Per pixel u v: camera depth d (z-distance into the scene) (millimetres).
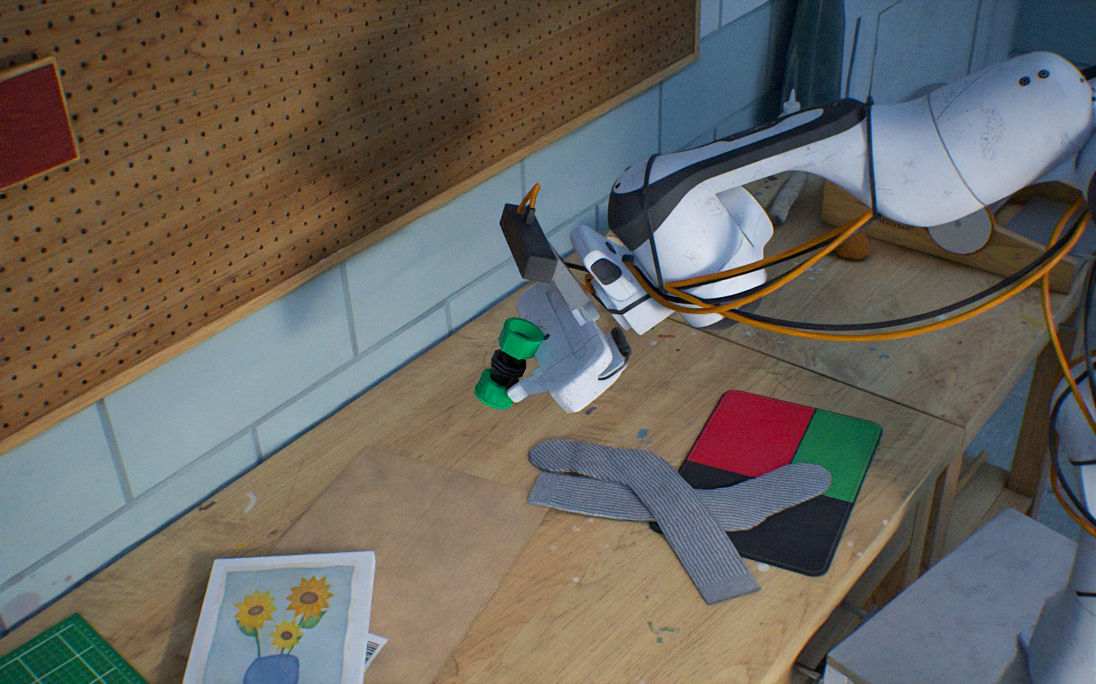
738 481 1650
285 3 1479
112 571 1555
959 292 2030
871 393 1814
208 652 1407
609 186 2241
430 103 1744
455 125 1803
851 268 2107
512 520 1602
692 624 1445
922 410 1771
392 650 1424
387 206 1744
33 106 1214
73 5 1262
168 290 1482
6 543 1448
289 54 1510
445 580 1515
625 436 1745
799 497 1612
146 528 1616
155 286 1465
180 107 1408
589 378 1217
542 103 1954
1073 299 2030
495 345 1950
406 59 1676
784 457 1689
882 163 1041
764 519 1582
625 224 1134
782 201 2252
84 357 1417
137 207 1407
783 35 2588
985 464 2583
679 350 1919
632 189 1131
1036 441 2423
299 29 1509
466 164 1853
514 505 1626
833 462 1676
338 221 1675
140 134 1377
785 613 1454
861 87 3011
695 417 1776
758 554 1534
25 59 1240
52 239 1333
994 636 1437
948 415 1758
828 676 1439
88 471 1509
